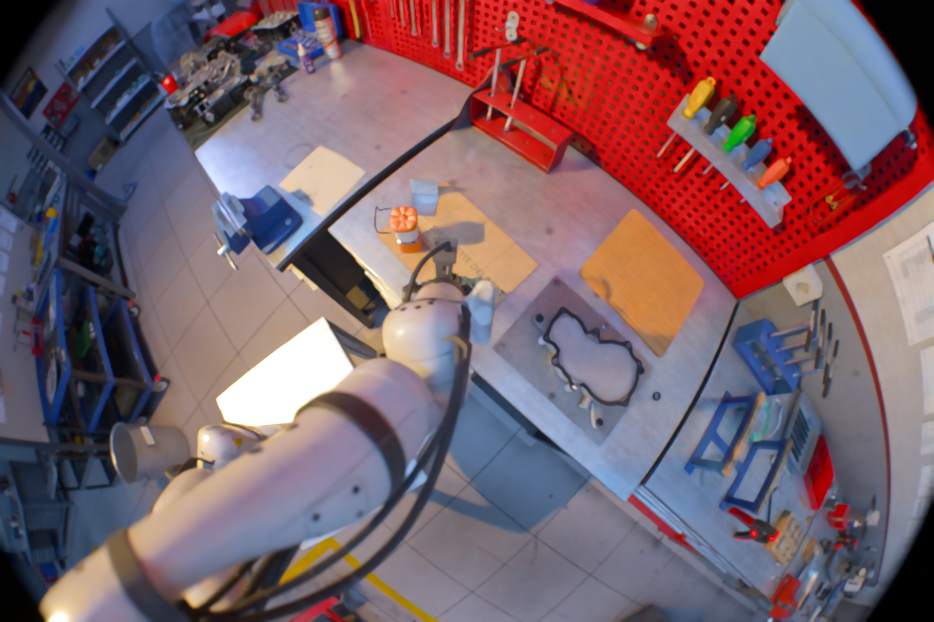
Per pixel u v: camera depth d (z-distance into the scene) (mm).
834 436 473
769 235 446
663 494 546
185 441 1341
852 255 268
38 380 581
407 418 175
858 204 193
